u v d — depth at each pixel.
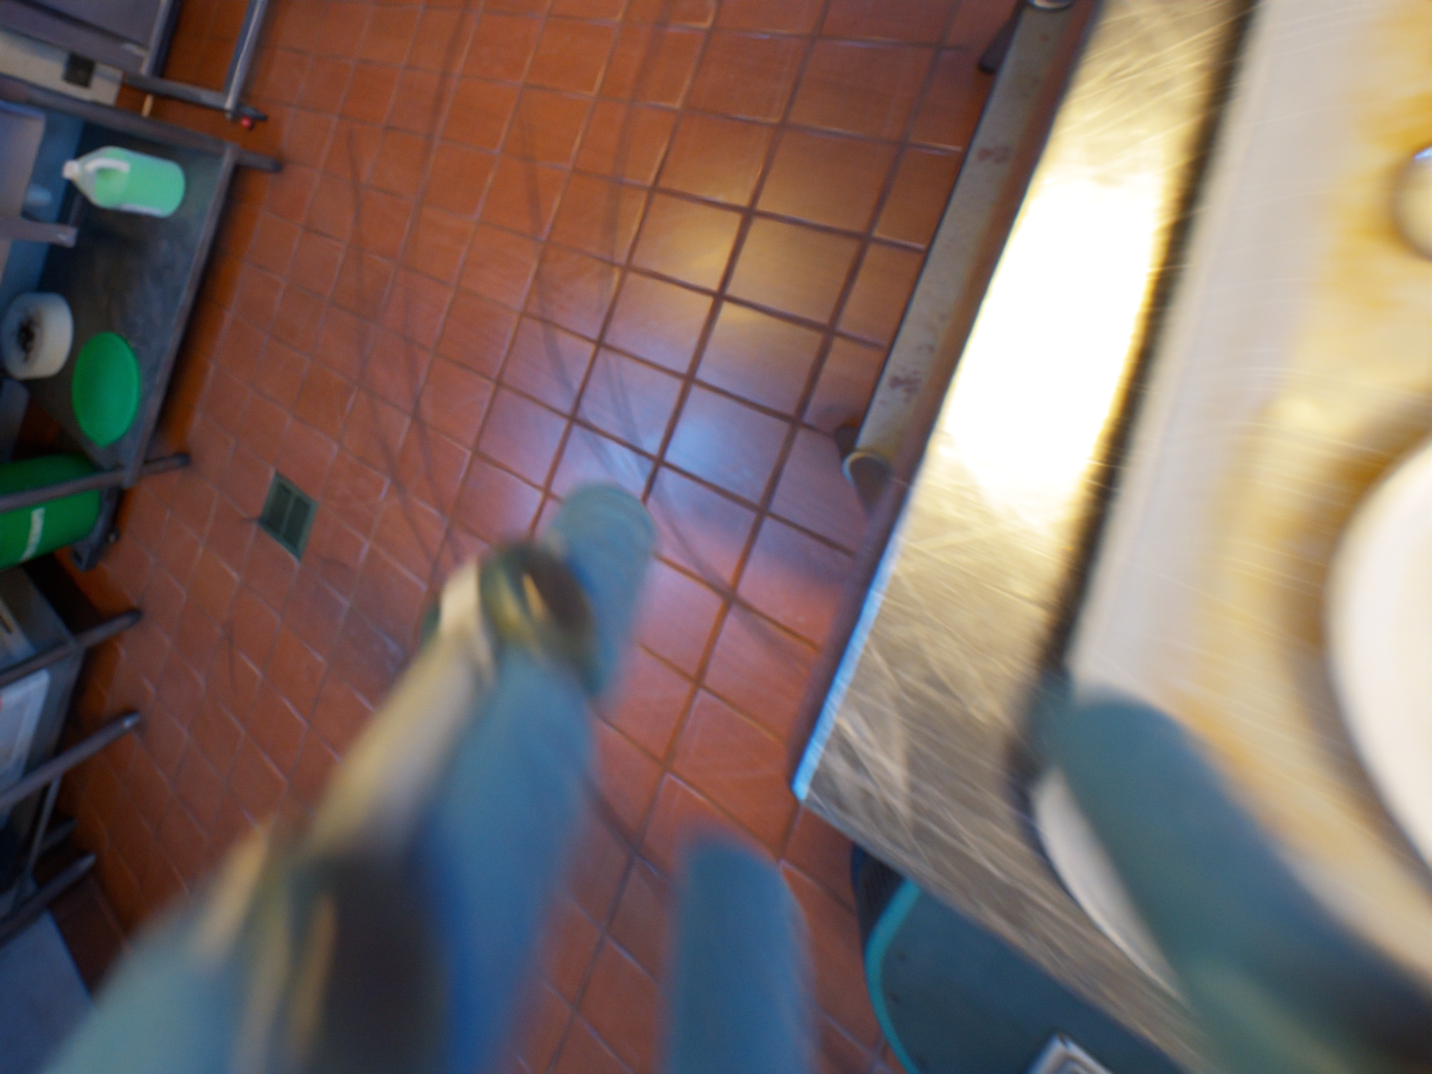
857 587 0.296
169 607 1.792
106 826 1.823
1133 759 0.065
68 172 1.446
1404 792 0.190
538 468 1.231
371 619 1.403
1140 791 0.062
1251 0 0.242
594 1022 1.052
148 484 1.920
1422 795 0.189
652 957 1.017
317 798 1.423
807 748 0.290
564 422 1.214
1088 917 0.236
